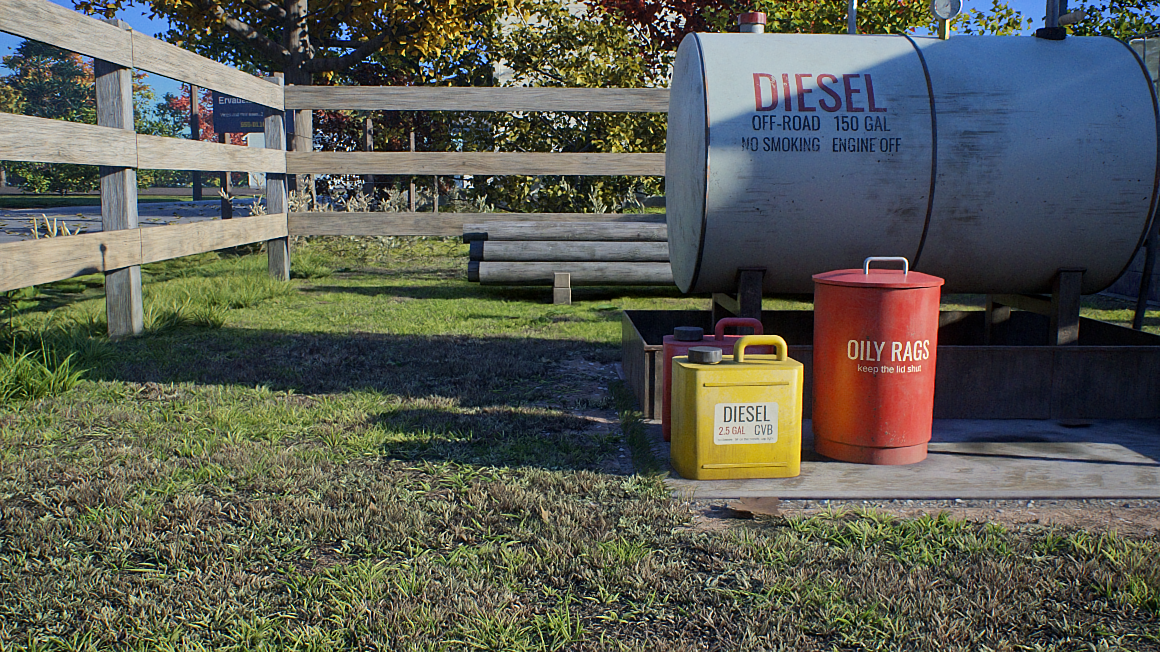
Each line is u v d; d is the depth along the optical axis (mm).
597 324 4763
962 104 2855
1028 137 2843
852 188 2846
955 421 2867
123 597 1628
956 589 1604
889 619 1538
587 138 10962
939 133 2837
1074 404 2900
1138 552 1797
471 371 3552
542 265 5655
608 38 10383
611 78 10651
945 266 2998
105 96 4076
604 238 5762
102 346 3734
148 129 49847
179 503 2092
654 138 10617
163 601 1575
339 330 4500
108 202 4126
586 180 11850
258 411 2899
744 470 2287
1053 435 2711
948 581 1658
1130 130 2853
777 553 1799
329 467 2355
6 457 2412
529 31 11027
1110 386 2896
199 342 4166
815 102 2845
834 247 2933
